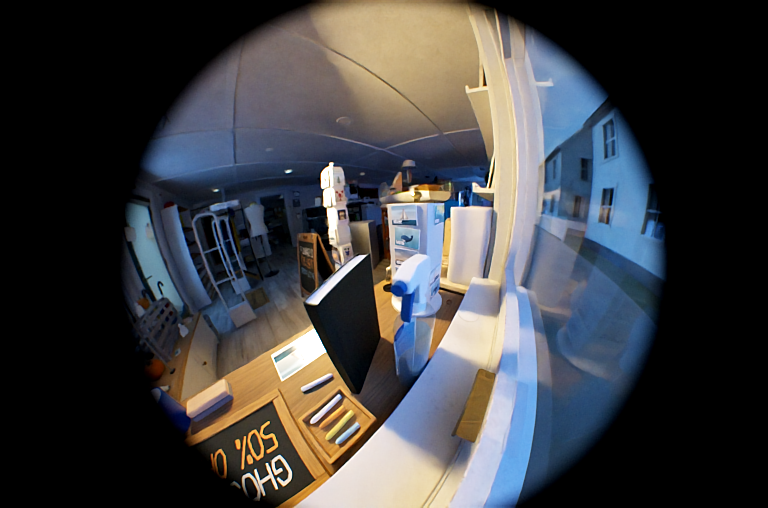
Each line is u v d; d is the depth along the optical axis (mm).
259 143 1197
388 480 77
